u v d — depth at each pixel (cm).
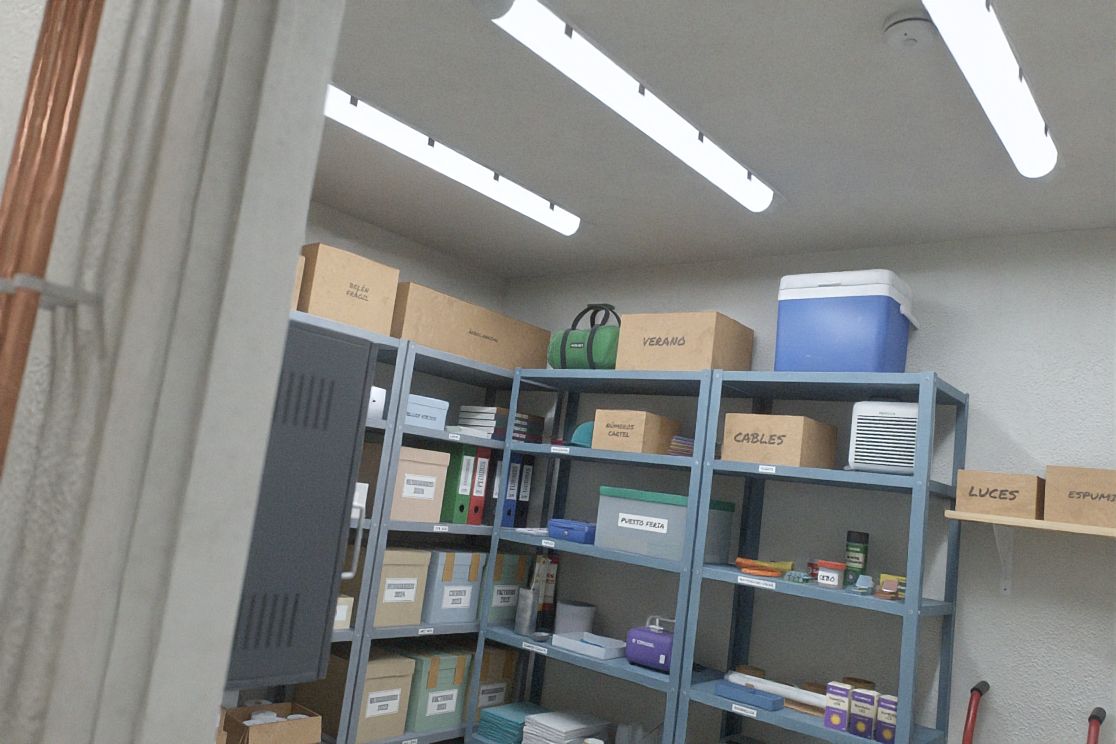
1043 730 235.6
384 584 298.9
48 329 91.1
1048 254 257.5
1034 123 185.0
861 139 212.8
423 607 319.6
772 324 312.5
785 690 258.2
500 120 229.2
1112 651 229.0
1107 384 241.3
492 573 323.9
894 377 240.4
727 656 299.4
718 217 283.5
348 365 117.1
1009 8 153.3
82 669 68.7
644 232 309.7
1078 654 233.8
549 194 282.4
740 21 168.3
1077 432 243.8
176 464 72.4
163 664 70.6
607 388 336.0
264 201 78.5
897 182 236.2
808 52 176.3
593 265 363.8
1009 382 257.7
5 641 82.7
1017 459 252.4
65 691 69.9
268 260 78.9
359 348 118.5
